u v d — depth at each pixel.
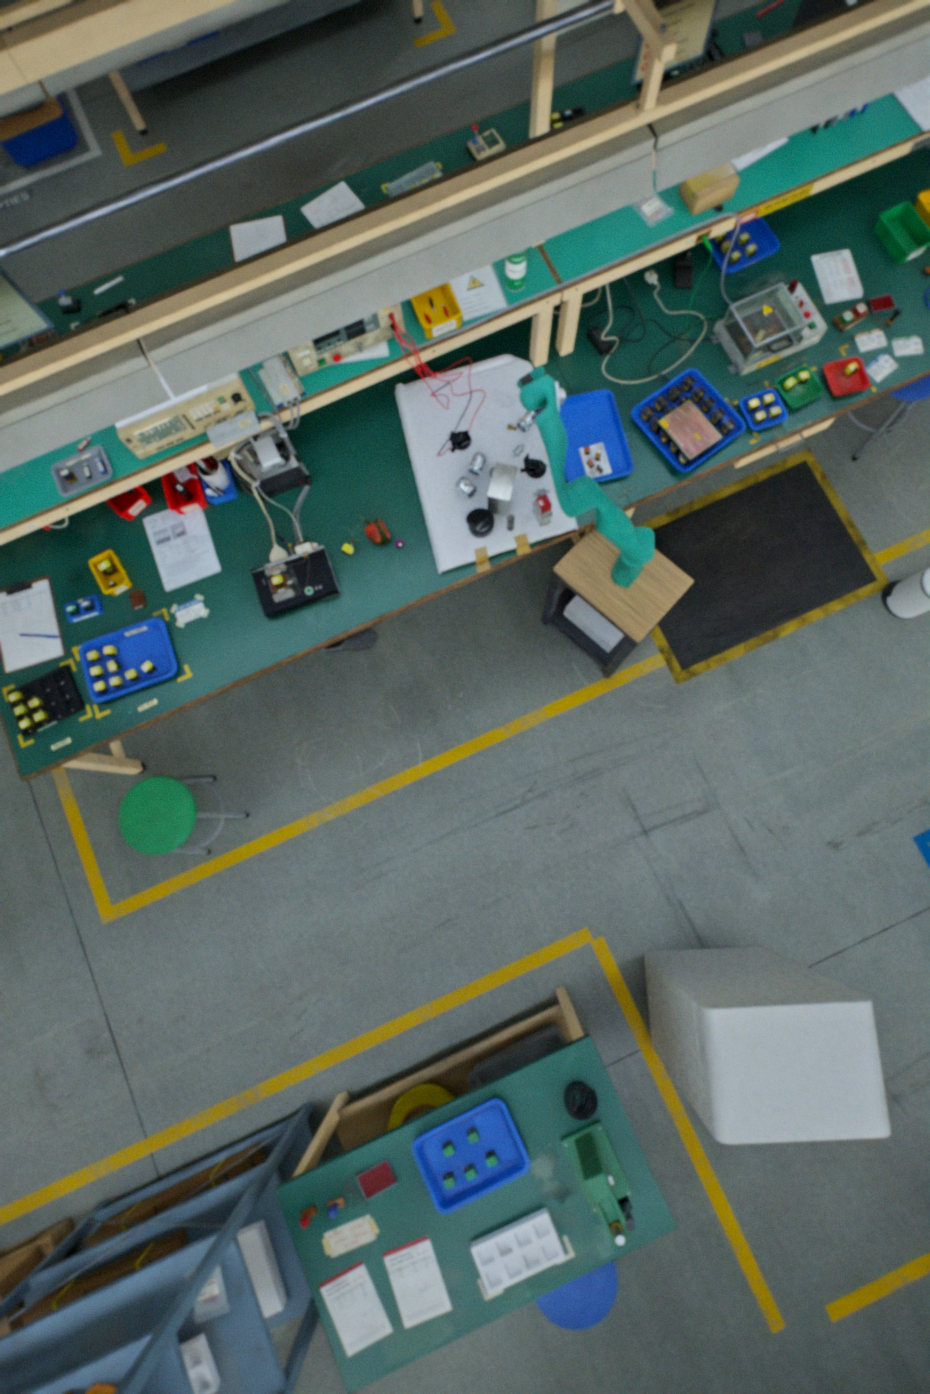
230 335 1.430
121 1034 2.881
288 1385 1.893
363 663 3.133
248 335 1.442
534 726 3.058
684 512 3.209
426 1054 2.830
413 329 2.189
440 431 2.470
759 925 2.879
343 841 2.994
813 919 2.877
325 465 2.496
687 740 3.025
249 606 2.410
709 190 2.167
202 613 2.410
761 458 3.250
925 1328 2.604
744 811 2.964
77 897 2.987
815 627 3.097
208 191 3.613
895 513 3.181
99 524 2.483
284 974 2.904
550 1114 2.082
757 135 1.520
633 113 1.425
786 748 3.006
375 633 3.117
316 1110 2.806
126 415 1.466
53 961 2.943
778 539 3.172
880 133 2.264
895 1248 2.654
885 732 3.005
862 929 2.864
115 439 2.153
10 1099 2.850
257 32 3.554
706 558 3.166
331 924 2.934
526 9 3.759
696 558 3.168
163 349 1.394
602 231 2.231
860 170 2.298
